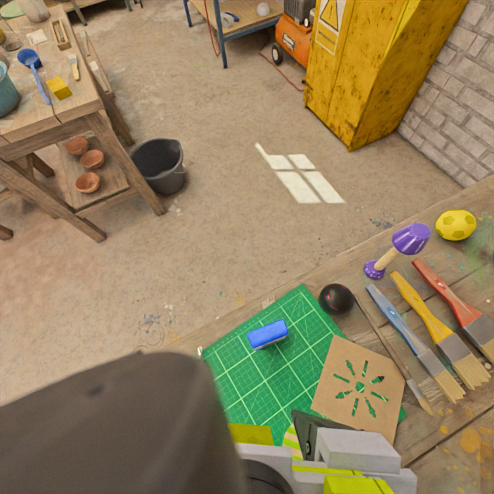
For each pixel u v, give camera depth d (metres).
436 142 1.587
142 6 2.883
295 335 0.457
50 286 1.473
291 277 1.397
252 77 2.197
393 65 1.264
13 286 1.489
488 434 0.381
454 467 0.368
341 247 1.454
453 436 0.384
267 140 1.859
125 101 2.173
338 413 0.401
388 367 0.424
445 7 1.121
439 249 0.512
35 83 0.972
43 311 1.410
